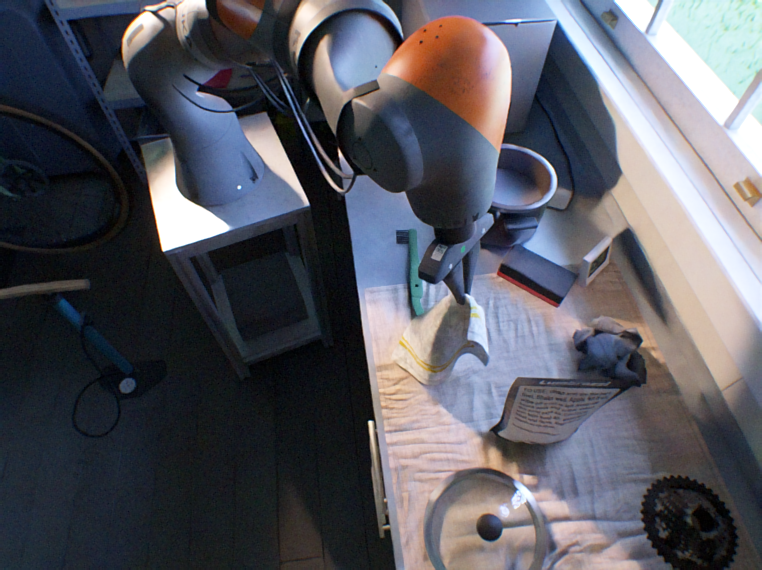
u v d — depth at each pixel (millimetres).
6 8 1725
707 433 806
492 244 1016
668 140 882
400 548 719
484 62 423
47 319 2015
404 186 468
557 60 1209
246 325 1703
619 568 697
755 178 746
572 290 971
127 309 2039
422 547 718
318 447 1708
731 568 692
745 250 737
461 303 685
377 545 1531
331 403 1799
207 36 796
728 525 719
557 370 875
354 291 2076
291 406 1794
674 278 898
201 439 1728
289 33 576
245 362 1748
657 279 939
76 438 1732
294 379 1854
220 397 1816
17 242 1740
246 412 1783
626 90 972
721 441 798
